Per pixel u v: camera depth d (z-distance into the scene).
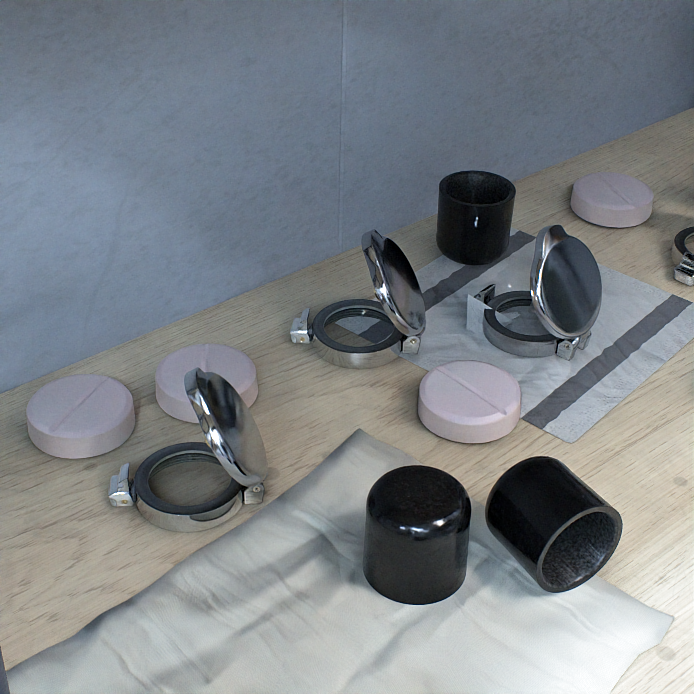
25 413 0.789
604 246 0.973
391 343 0.836
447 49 0.982
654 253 0.966
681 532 0.713
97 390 0.778
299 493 0.731
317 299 0.903
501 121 1.067
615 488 0.743
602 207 0.988
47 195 0.801
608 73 1.136
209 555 0.688
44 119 0.773
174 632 0.643
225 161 0.885
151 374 0.825
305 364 0.838
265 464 0.716
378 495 0.651
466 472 0.752
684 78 1.221
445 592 0.662
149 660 0.627
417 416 0.795
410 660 0.631
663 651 0.641
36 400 0.768
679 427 0.791
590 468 0.757
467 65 1.006
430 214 1.063
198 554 0.689
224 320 0.879
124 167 0.830
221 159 0.882
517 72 1.051
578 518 0.691
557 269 0.819
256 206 0.925
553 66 1.079
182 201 0.877
